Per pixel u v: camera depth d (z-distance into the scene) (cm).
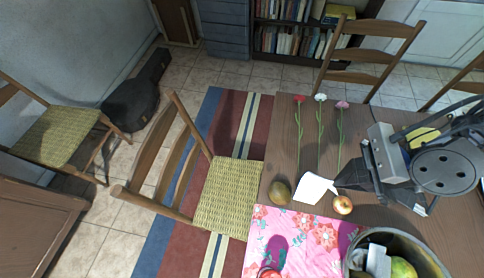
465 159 21.6
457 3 166.9
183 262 123.5
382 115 88.3
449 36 190.3
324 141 81.6
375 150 28.7
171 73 212.4
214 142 167.8
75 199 123.3
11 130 124.0
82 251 127.3
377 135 29.2
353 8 175.6
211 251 126.5
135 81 187.4
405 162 28.2
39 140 116.8
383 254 54.6
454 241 62.7
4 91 110.1
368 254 59.3
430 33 191.5
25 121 130.3
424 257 52.6
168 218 136.8
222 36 202.1
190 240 129.8
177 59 224.1
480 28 179.7
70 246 128.8
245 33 193.4
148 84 185.3
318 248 61.8
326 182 43.9
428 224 65.2
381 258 54.5
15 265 97.8
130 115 166.7
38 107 136.2
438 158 23.2
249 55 222.7
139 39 220.1
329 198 69.7
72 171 117.4
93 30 165.6
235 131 173.4
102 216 138.2
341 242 62.6
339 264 59.6
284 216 66.6
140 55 224.6
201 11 184.3
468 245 62.1
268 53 211.8
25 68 125.5
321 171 74.9
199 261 123.8
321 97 89.6
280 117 88.0
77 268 122.6
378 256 55.4
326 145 80.6
